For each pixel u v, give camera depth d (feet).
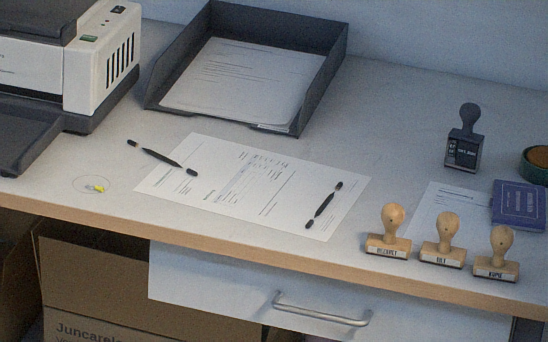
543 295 6.082
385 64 8.127
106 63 7.024
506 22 7.911
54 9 7.209
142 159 6.893
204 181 6.745
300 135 7.250
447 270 6.207
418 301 6.273
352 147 7.177
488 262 6.176
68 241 8.276
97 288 7.800
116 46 7.124
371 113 7.542
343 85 7.827
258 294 6.486
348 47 8.244
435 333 6.324
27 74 6.950
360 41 8.207
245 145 7.103
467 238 6.463
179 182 6.717
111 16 7.213
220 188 6.697
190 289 6.577
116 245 8.886
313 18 8.112
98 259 7.681
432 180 6.933
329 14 8.183
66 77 6.897
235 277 6.478
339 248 6.304
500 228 6.073
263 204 6.595
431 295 6.134
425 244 6.271
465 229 6.534
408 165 7.052
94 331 7.979
